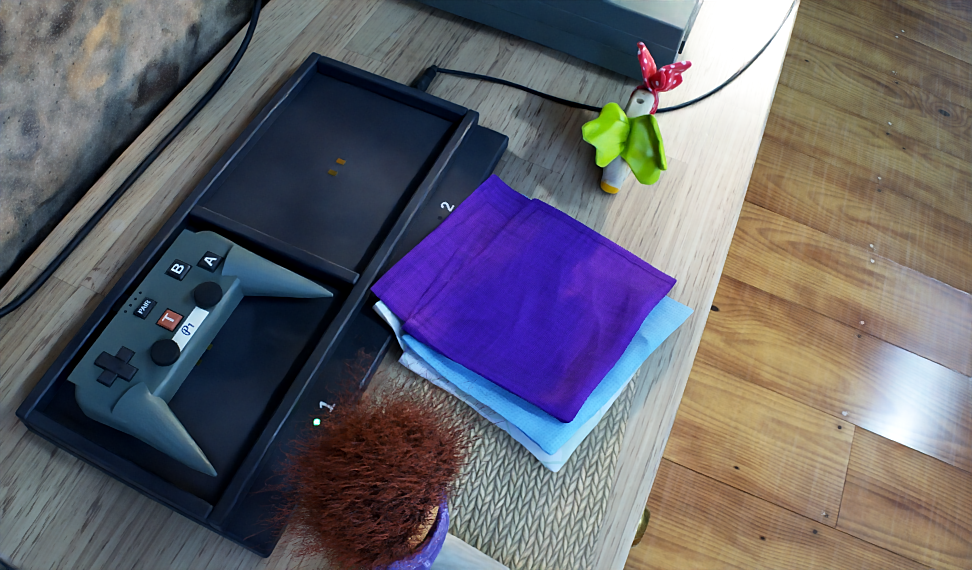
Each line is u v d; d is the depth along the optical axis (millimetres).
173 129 604
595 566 459
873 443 1151
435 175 577
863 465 1129
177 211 539
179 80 704
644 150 560
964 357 1252
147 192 575
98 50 585
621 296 549
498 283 544
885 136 1525
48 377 463
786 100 1549
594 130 556
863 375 1215
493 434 496
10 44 499
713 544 1047
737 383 1186
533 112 656
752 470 1111
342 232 557
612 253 577
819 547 1056
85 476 457
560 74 685
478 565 429
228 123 619
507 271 551
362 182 583
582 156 634
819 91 1576
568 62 694
